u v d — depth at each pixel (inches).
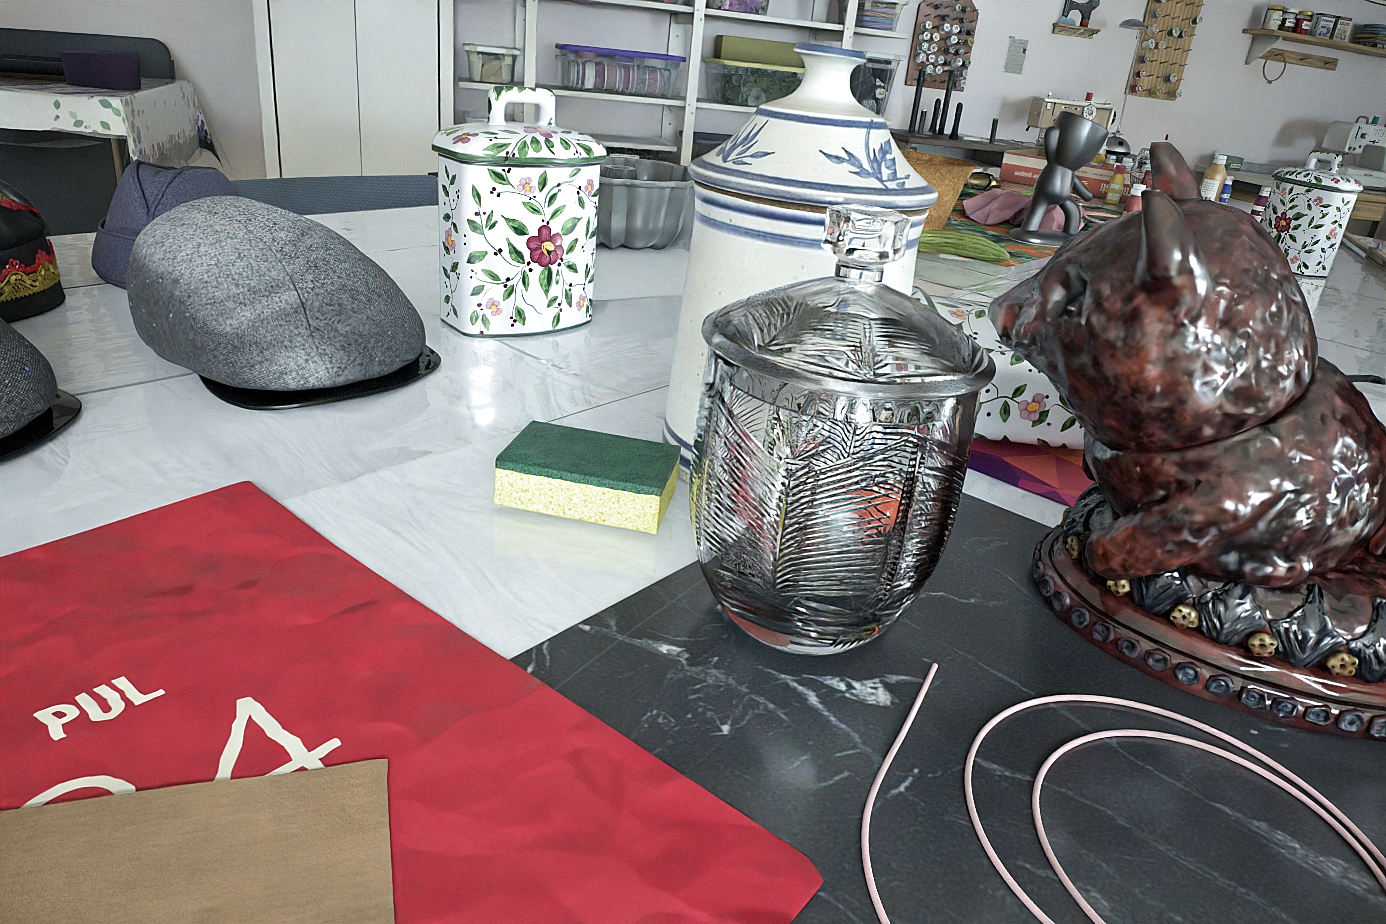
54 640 15.14
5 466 20.57
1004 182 99.36
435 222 49.65
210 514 19.22
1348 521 16.22
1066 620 18.94
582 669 16.07
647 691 15.71
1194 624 16.99
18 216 29.49
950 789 14.26
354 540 19.28
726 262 20.76
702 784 13.85
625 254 45.73
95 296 32.43
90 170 122.78
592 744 14.31
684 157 132.83
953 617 18.80
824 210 19.40
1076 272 16.91
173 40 121.68
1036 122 147.83
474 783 13.33
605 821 12.94
